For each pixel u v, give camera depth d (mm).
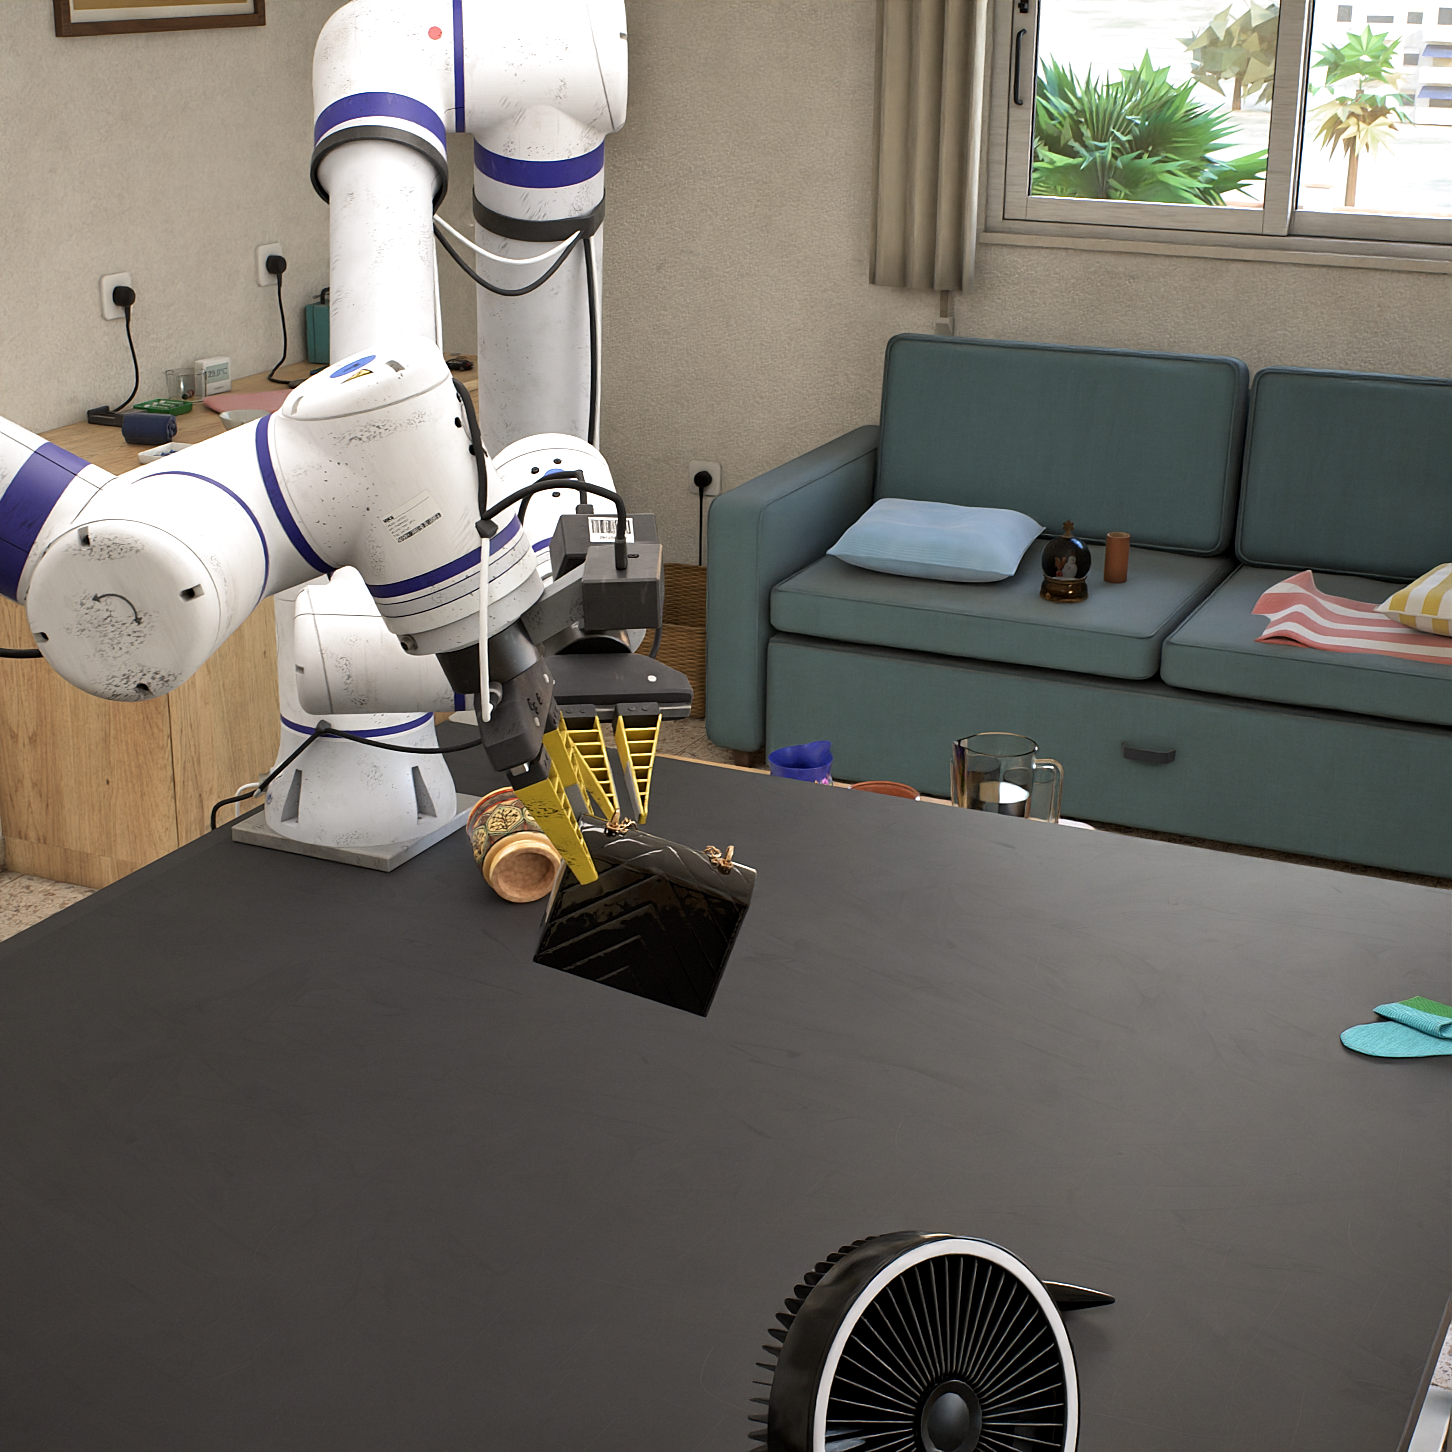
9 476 1261
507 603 1405
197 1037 2037
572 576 1435
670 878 1491
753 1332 1620
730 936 1503
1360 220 5021
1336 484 4849
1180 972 2183
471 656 1423
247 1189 1795
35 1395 1543
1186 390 4953
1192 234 5141
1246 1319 1641
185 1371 1570
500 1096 1941
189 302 4737
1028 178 5267
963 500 5189
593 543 1584
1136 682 4626
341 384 1350
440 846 2461
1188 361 4964
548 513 1698
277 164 4938
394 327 1906
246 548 1320
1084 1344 1610
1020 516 4969
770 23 5390
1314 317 5071
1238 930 2276
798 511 4940
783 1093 1950
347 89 1990
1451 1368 2974
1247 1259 1715
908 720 4777
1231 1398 1553
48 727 4325
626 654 1655
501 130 2069
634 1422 1522
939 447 5190
